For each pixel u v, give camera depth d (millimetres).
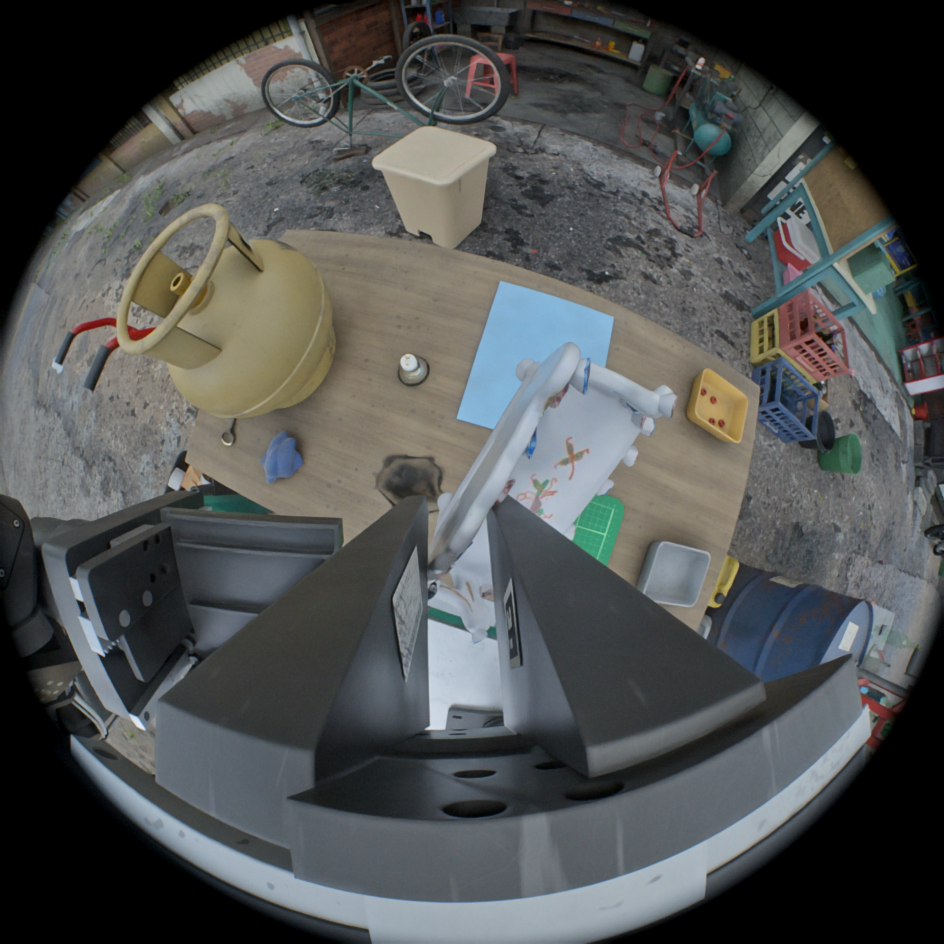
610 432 117
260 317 285
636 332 481
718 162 1415
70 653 61
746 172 1063
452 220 1231
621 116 1505
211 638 96
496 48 1579
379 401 483
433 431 480
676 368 478
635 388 88
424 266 489
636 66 1532
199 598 94
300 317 322
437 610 487
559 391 75
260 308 283
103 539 59
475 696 437
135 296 209
